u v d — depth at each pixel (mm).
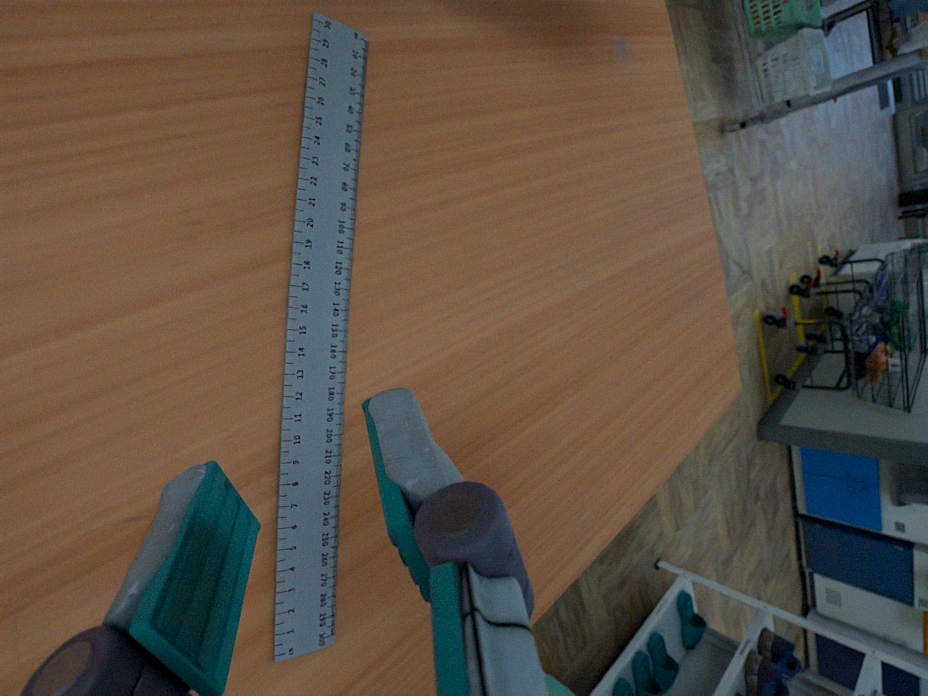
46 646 144
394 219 226
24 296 142
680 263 392
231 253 181
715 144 2138
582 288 311
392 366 225
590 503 316
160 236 166
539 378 285
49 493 145
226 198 180
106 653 61
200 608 77
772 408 2514
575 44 311
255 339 187
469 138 254
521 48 279
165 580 72
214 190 177
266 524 188
